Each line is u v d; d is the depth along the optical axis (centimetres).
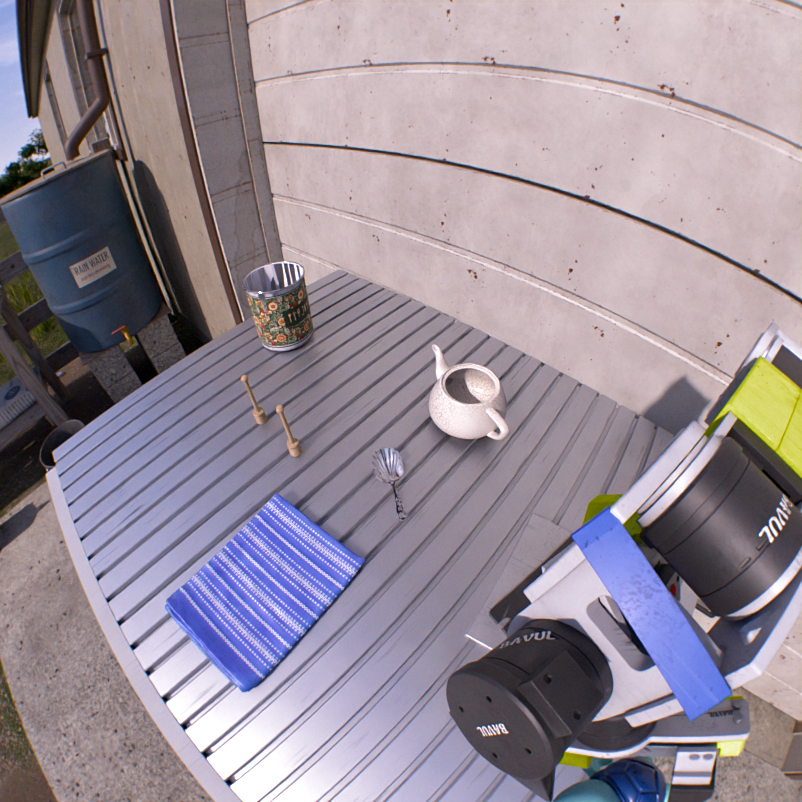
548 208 59.9
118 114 125.4
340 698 35.5
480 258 77.6
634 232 51.4
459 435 58.5
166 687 34.3
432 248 84.7
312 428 63.7
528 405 66.4
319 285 96.4
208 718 32.4
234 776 28.4
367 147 78.5
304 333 76.9
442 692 35.9
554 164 54.0
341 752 30.9
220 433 63.0
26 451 157.8
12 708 69.7
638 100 38.2
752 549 8.7
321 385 70.8
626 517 10.6
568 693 9.4
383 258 98.1
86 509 51.2
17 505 133.8
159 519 51.1
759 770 53.2
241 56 79.2
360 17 55.9
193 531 51.3
